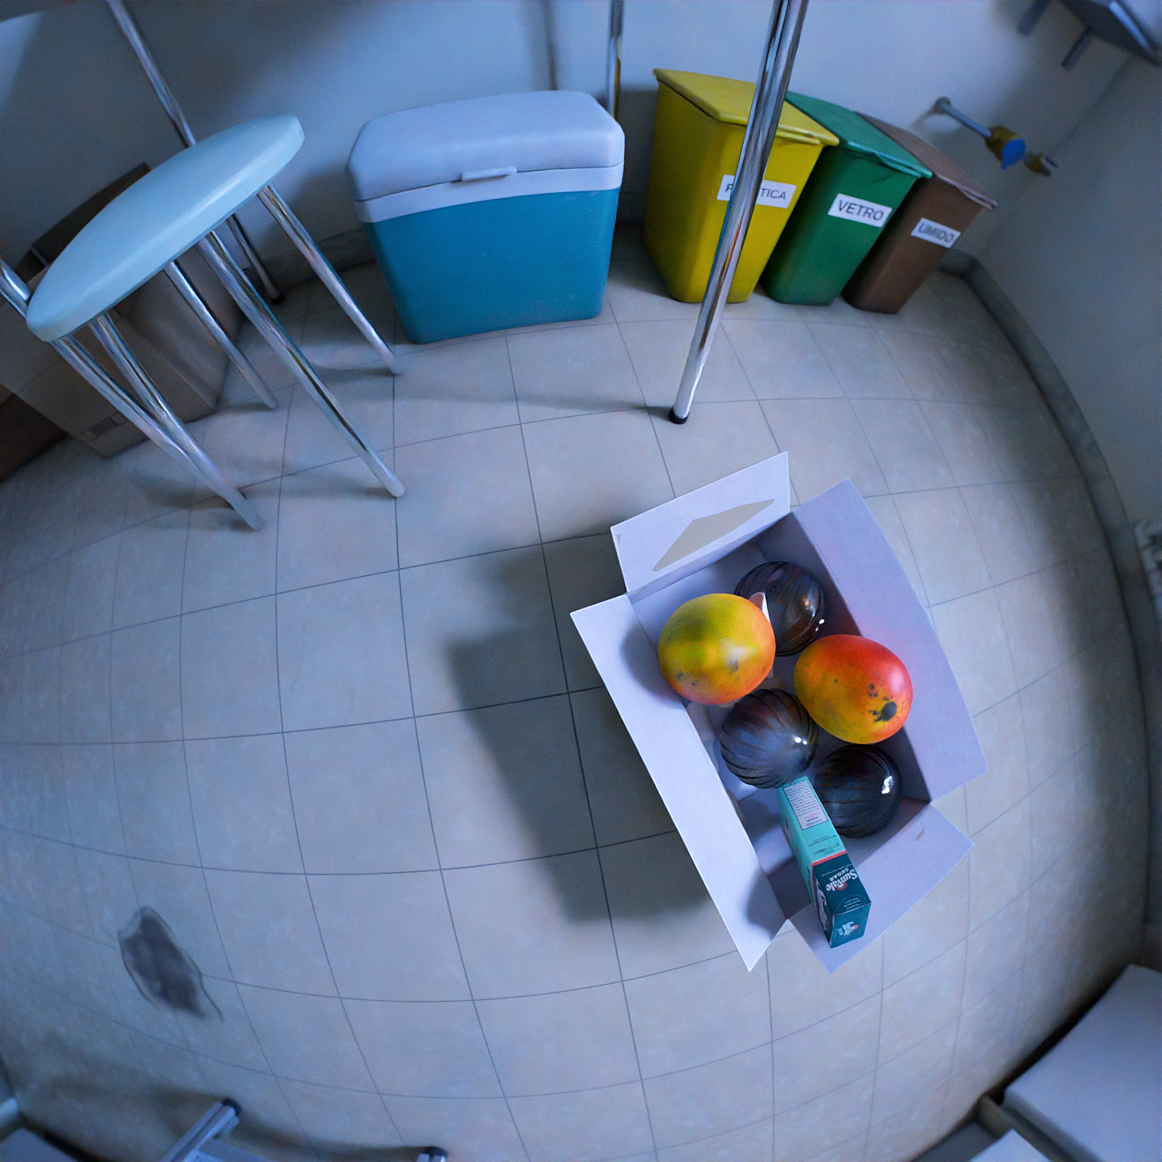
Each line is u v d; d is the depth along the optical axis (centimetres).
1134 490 50.6
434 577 57.3
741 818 48.2
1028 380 73.3
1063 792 47.1
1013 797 47.9
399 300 57.9
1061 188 38.1
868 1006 40.3
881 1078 35.1
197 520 59.7
